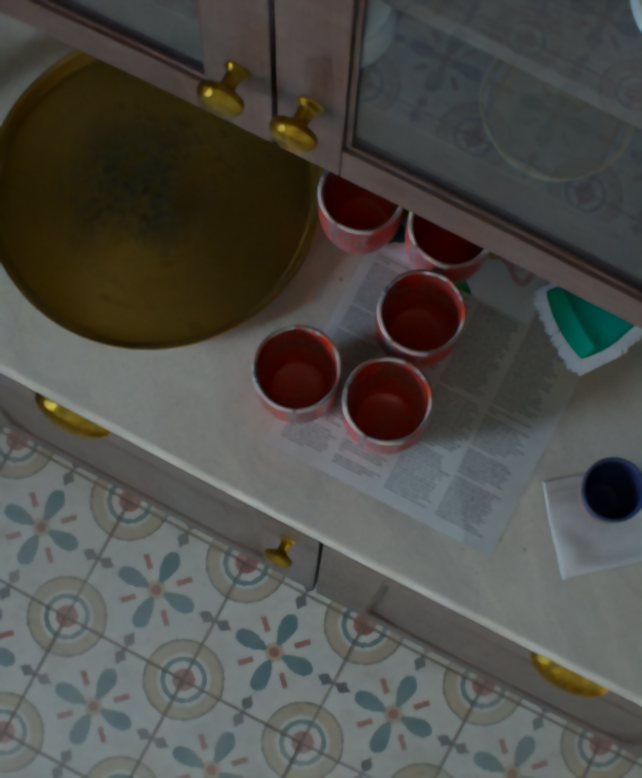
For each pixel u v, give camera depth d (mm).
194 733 2301
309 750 2298
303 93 998
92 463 2105
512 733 2306
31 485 2376
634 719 1740
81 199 1505
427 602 1643
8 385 1719
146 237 1497
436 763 2296
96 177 1510
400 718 2309
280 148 1518
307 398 1459
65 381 1470
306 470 1455
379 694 2316
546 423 1466
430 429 1464
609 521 1375
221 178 1511
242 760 2293
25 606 2337
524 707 2315
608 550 1441
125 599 2341
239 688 2316
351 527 1445
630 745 2077
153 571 2351
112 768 2288
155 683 2316
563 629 1427
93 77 1532
